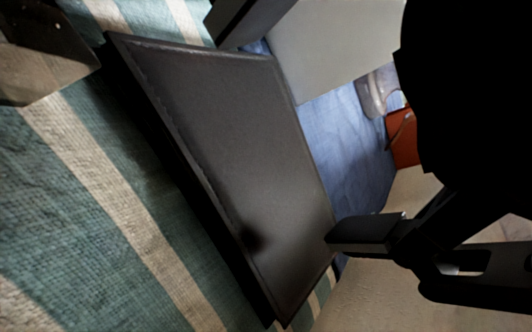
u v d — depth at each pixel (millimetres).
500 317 208
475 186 67
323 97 251
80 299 85
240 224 118
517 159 57
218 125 115
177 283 108
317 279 167
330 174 243
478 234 324
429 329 218
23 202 79
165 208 108
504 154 58
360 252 120
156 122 99
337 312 275
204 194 109
